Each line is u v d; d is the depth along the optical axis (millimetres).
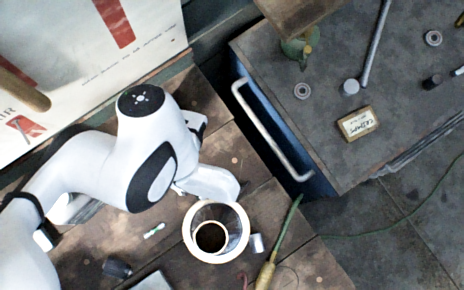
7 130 867
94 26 737
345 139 1171
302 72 1179
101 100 1019
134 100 704
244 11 1204
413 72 1216
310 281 1179
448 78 1216
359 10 1239
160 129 707
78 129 742
